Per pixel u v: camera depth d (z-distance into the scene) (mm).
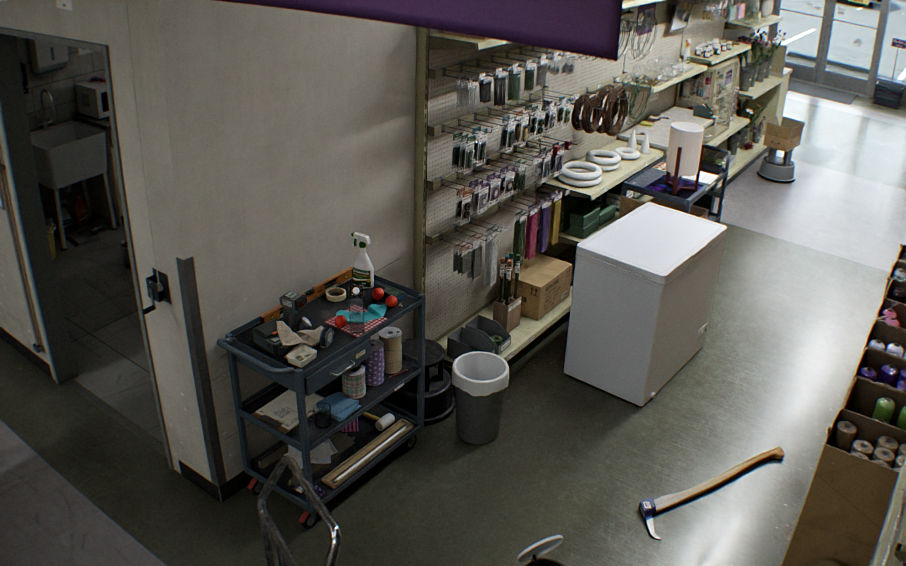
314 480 3759
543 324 5119
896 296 4428
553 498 3927
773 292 5942
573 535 3702
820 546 3293
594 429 4428
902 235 7063
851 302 5842
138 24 2825
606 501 3914
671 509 3865
